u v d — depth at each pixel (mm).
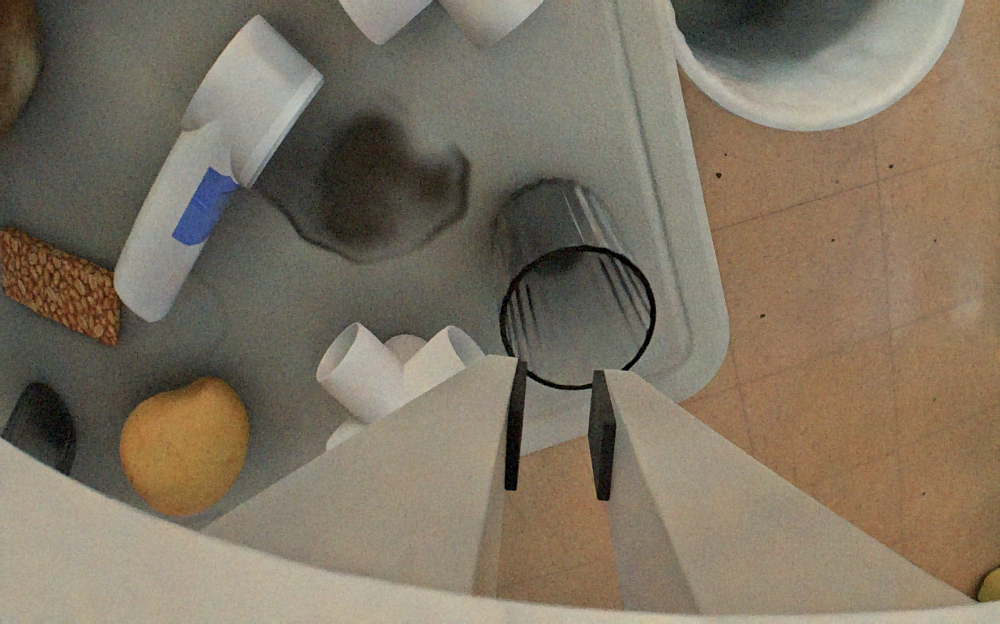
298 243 347
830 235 1367
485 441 87
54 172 259
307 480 60
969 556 1934
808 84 881
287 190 335
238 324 347
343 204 350
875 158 1340
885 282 1452
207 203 272
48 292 266
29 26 192
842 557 68
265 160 271
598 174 400
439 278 387
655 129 402
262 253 340
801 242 1350
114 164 281
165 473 295
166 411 306
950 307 1539
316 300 362
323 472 63
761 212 1299
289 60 278
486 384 116
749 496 84
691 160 418
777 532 73
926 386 1601
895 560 69
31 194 252
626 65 384
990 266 1538
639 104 393
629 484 97
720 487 86
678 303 449
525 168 383
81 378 303
